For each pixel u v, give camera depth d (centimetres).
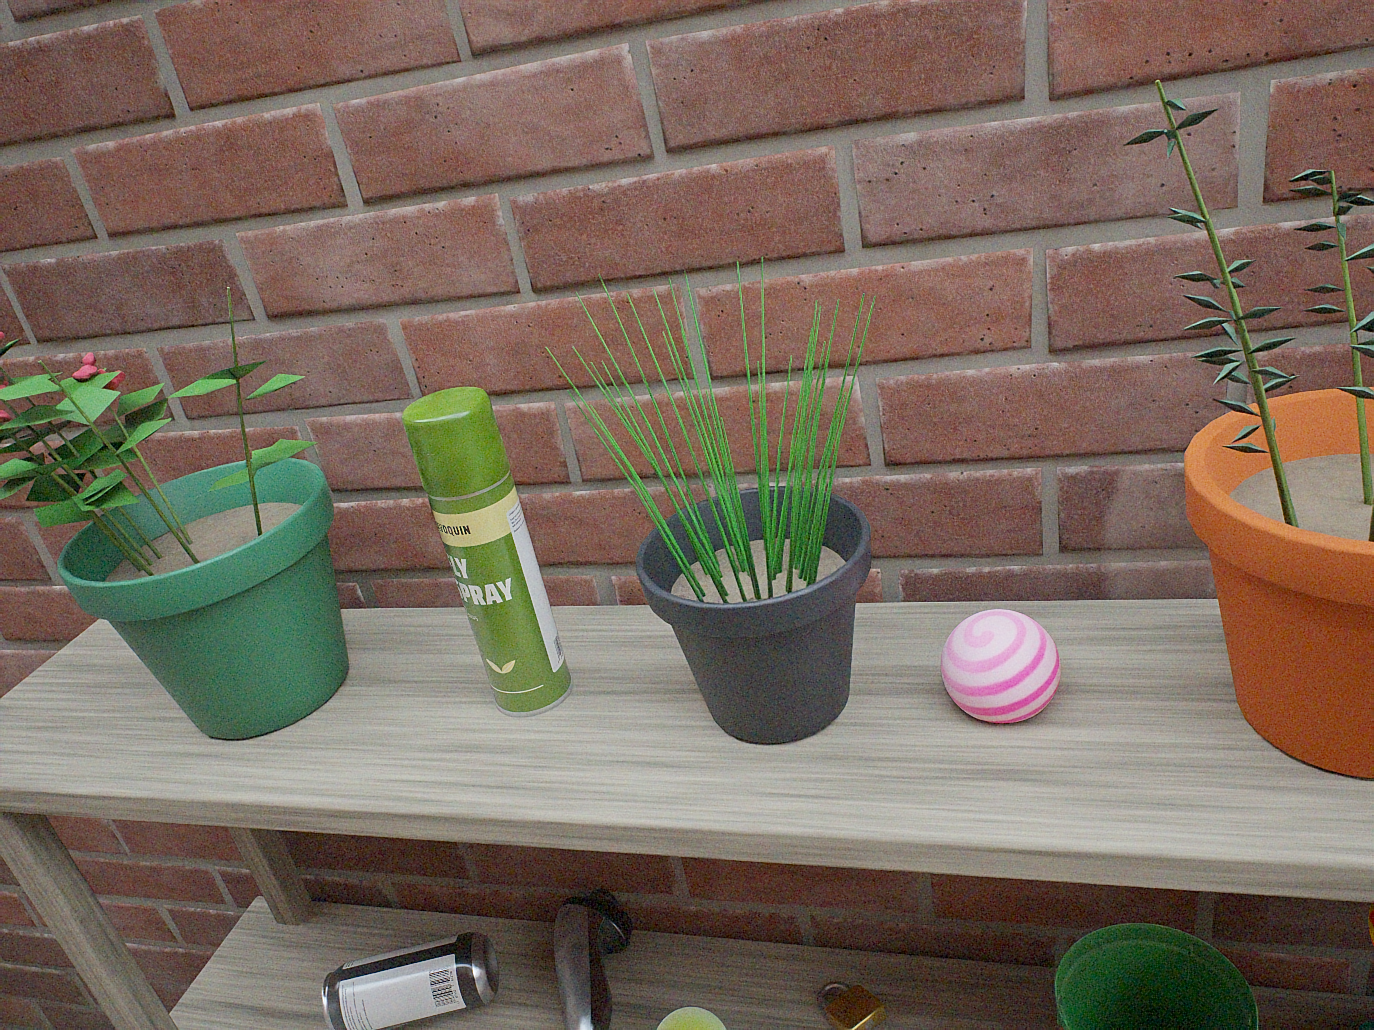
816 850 60.0
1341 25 54.8
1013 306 66.2
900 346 69.3
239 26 70.0
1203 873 53.9
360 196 74.1
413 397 81.3
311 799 70.3
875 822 59.3
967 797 59.6
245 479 72.5
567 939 97.8
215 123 74.0
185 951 130.4
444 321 77.1
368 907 113.5
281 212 76.1
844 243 67.1
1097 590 74.4
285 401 84.5
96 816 76.9
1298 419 60.0
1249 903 84.8
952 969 93.9
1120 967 81.0
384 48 68.3
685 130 65.8
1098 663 67.6
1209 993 77.8
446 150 70.4
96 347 86.8
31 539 100.5
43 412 64.8
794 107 63.5
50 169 79.3
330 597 78.4
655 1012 95.6
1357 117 56.6
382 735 75.0
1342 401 59.6
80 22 72.9
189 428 88.6
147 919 129.0
